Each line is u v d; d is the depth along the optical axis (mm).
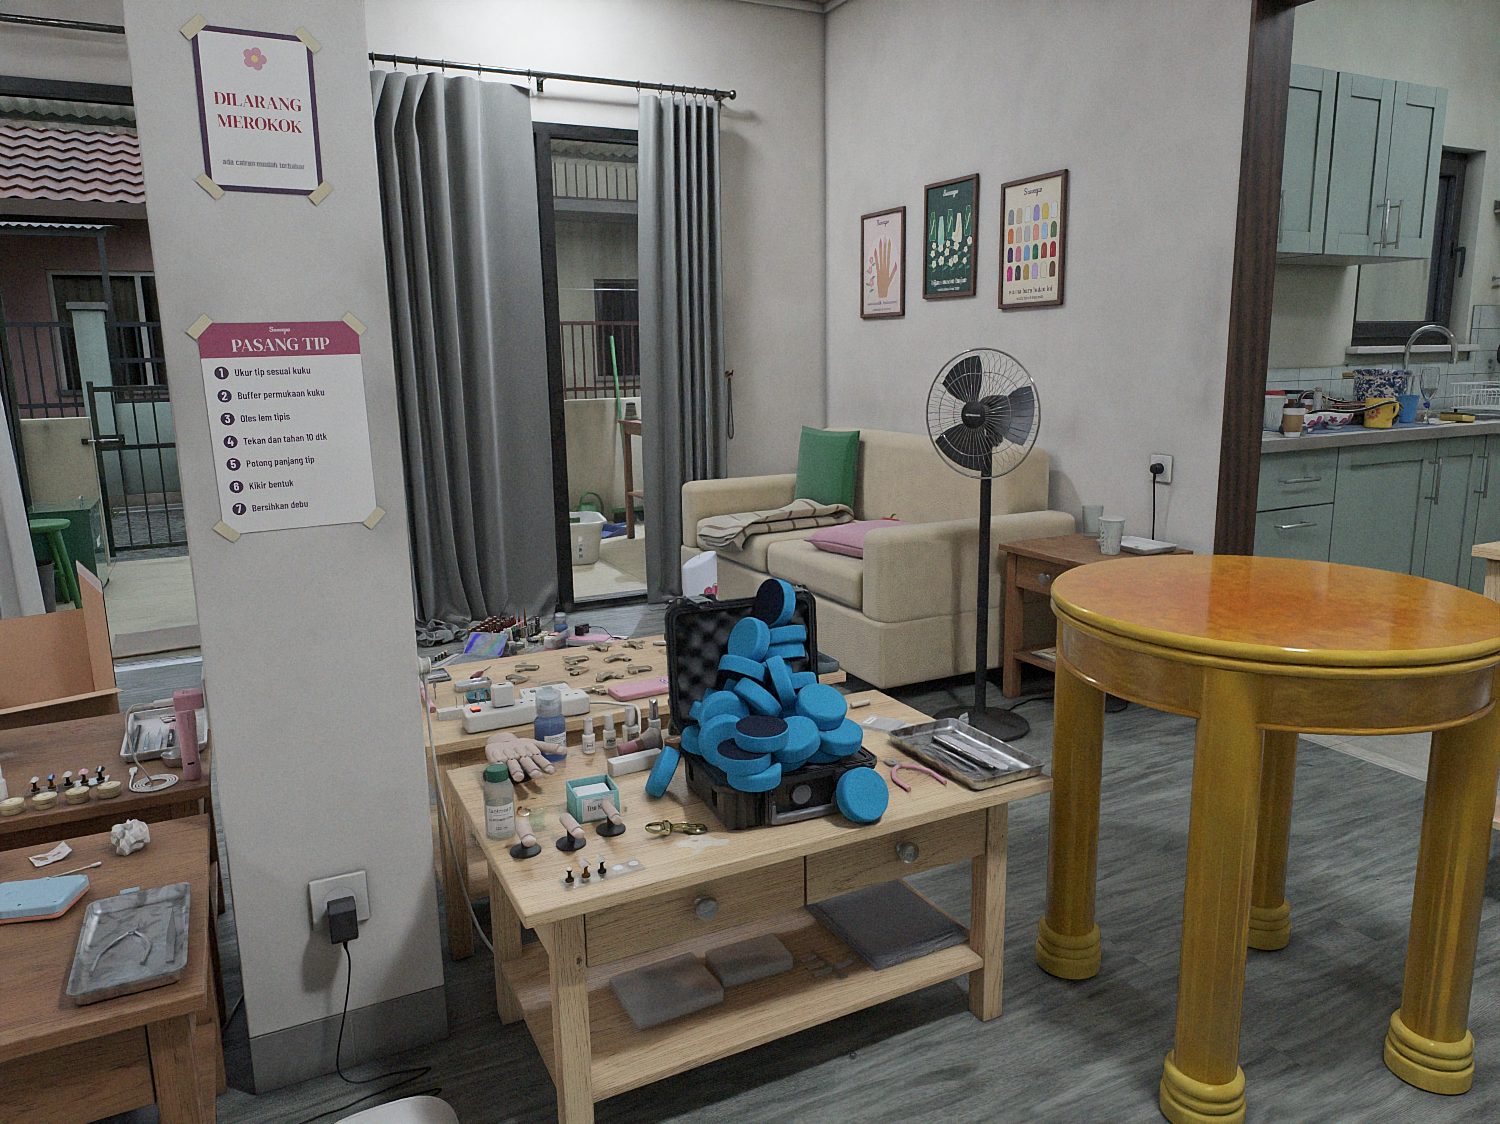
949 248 4156
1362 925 2073
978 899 1768
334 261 1499
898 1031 1773
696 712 1643
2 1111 1112
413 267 4134
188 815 1744
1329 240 3617
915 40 4228
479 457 4357
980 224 3987
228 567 1502
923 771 1725
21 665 3331
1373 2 3998
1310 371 4171
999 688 3557
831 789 1590
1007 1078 1655
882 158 4513
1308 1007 1819
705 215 4579
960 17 3969
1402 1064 1631
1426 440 3663
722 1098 1621
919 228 4330
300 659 1567
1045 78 3608
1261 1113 1570
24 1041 1089
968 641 3470
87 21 3567
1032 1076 1658
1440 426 3662
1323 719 1389
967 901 2188
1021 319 3838
